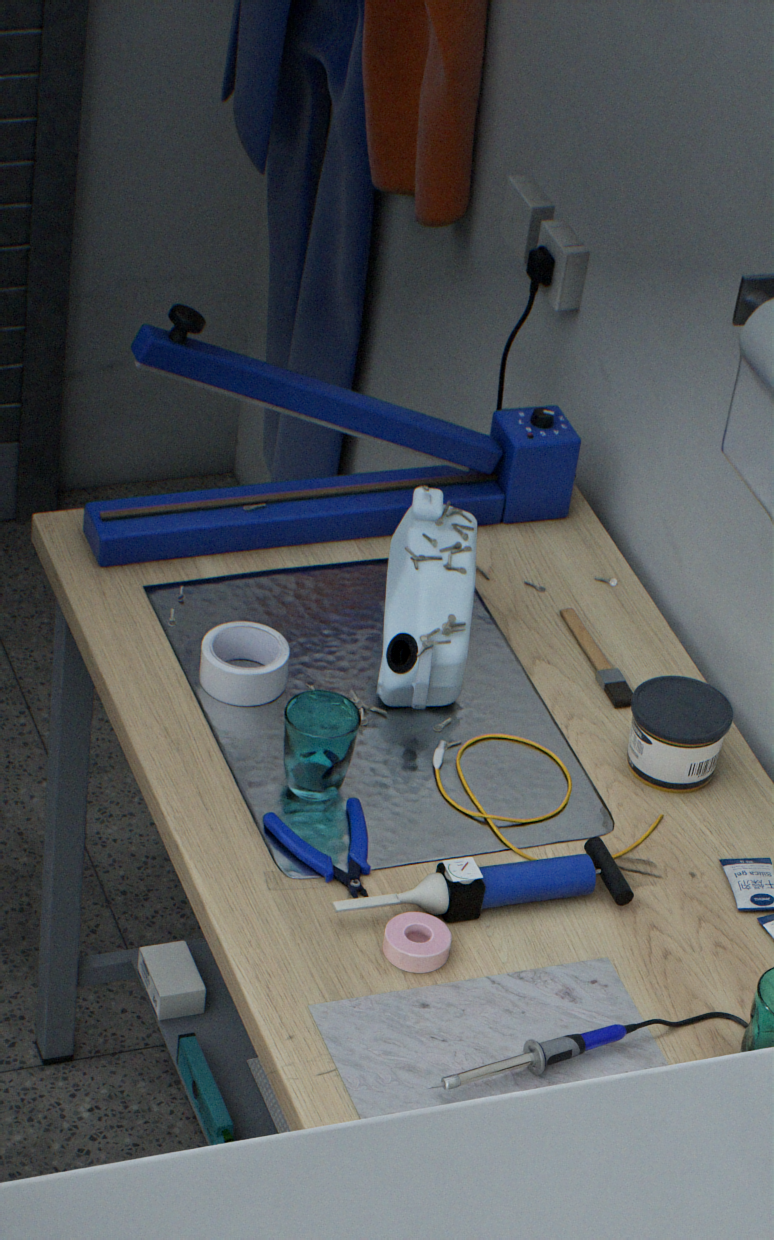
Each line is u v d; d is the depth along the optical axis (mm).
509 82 3916
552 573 3717
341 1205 424
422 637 3402
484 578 3687
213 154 4839
